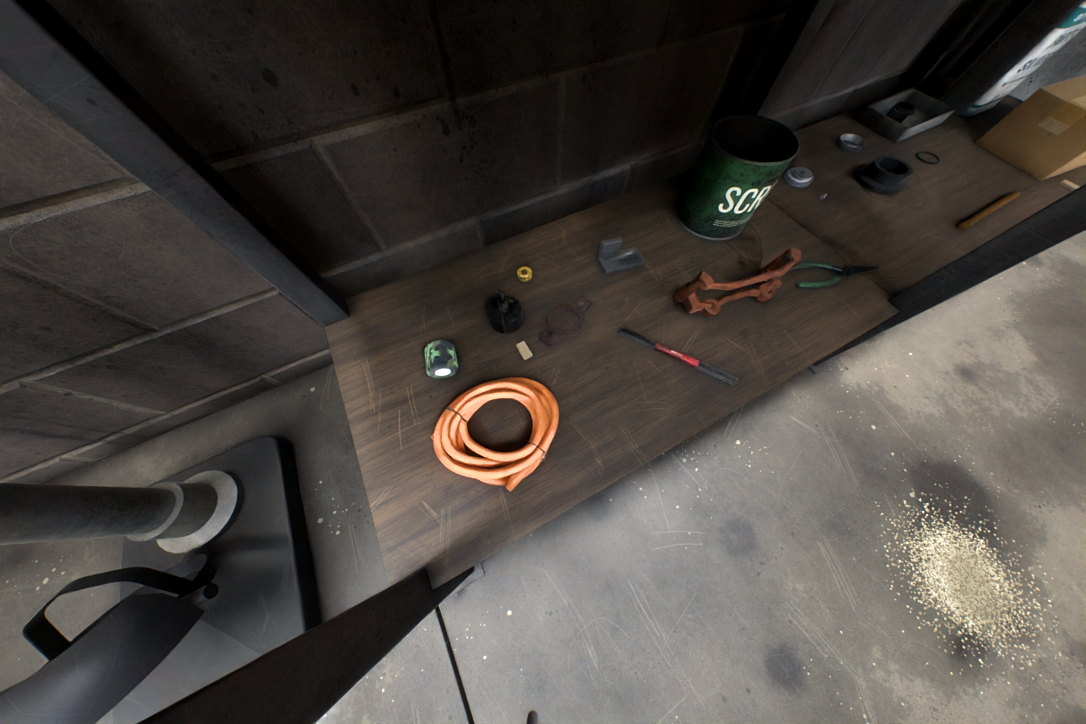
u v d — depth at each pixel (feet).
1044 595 1.868
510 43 1.394
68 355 1.575
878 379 2.490
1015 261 1.440
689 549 1.976
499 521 1.393
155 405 2.066
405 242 1.966
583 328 1.841
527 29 1.382
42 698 1.020
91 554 1.971
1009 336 2.664
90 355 1.633
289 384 2.482
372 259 1.950
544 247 2.130
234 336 1.927
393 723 1.633
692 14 1.660
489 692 1.684
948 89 2.831
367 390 1.671
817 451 2.243
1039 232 1.352
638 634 1.791
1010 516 2.055
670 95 1.998
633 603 1.855
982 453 2.234
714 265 2.055
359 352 1.773
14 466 1.939
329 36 1.129
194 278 1.562
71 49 0.783
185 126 1.142
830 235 2.175
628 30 1.576
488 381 1.692
